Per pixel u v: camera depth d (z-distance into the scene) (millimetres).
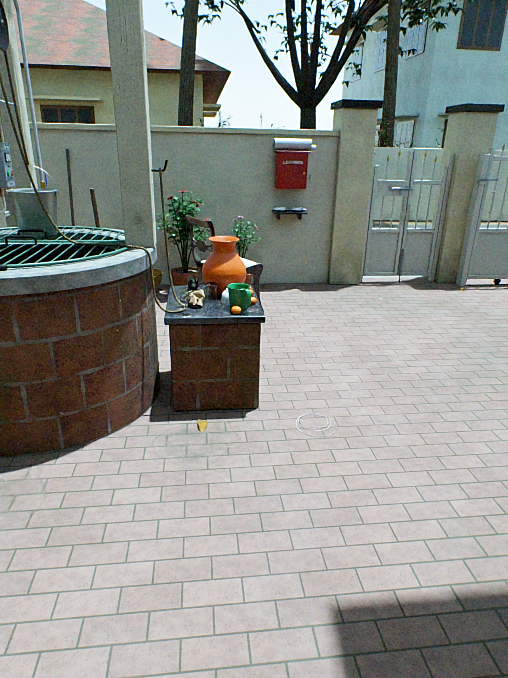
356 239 5043
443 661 1364
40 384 2120
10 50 3806
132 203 2382
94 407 2295
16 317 1984
